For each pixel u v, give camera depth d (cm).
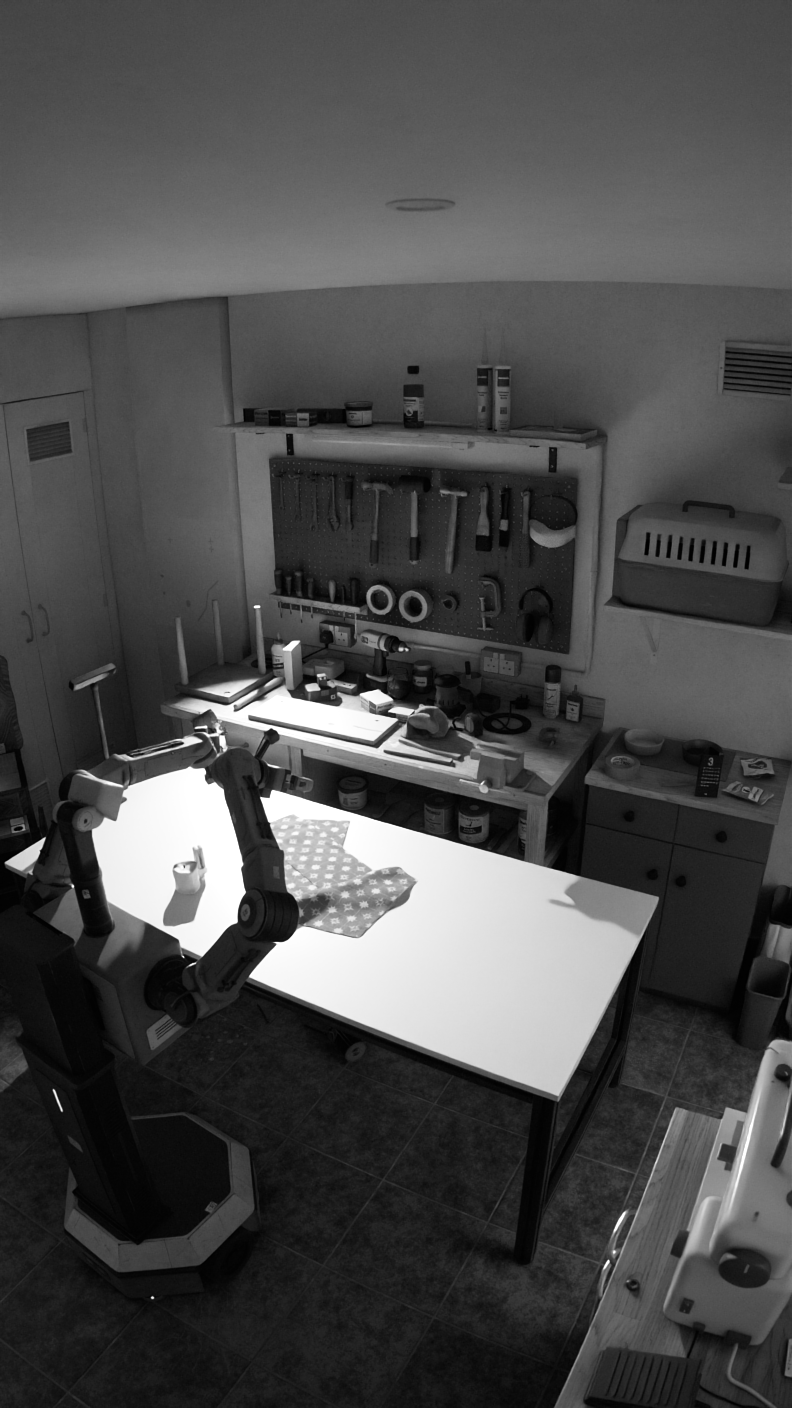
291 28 37.2
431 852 252.0
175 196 85.8
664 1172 131.8
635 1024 281.4
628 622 286.4
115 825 265.6
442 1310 188.1
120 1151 170.9
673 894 269.8
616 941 212.6
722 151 63.1
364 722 297.7
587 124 57.7
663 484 263.3
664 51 39.7
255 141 62.7
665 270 192.9
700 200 89.1
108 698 406.2
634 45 39.1
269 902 147.0
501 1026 186.8
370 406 285.3
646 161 70.0
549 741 284.8
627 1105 248.8
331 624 339.6
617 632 289.6
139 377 336.8
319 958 209.2
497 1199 219.6
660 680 288.5
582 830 318.8
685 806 256.6
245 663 354.8
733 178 74.3
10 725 303.4
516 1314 186.3
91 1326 179.4
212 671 339.8
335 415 301.1
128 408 353.3
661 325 244.4
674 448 257.3
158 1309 185.8
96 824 160.8
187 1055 270.6
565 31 37.7
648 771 270.3
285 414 294.6
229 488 336.4
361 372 297.3
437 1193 222.1
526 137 63.0
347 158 71.4
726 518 238.9
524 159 72.0
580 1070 263.8
